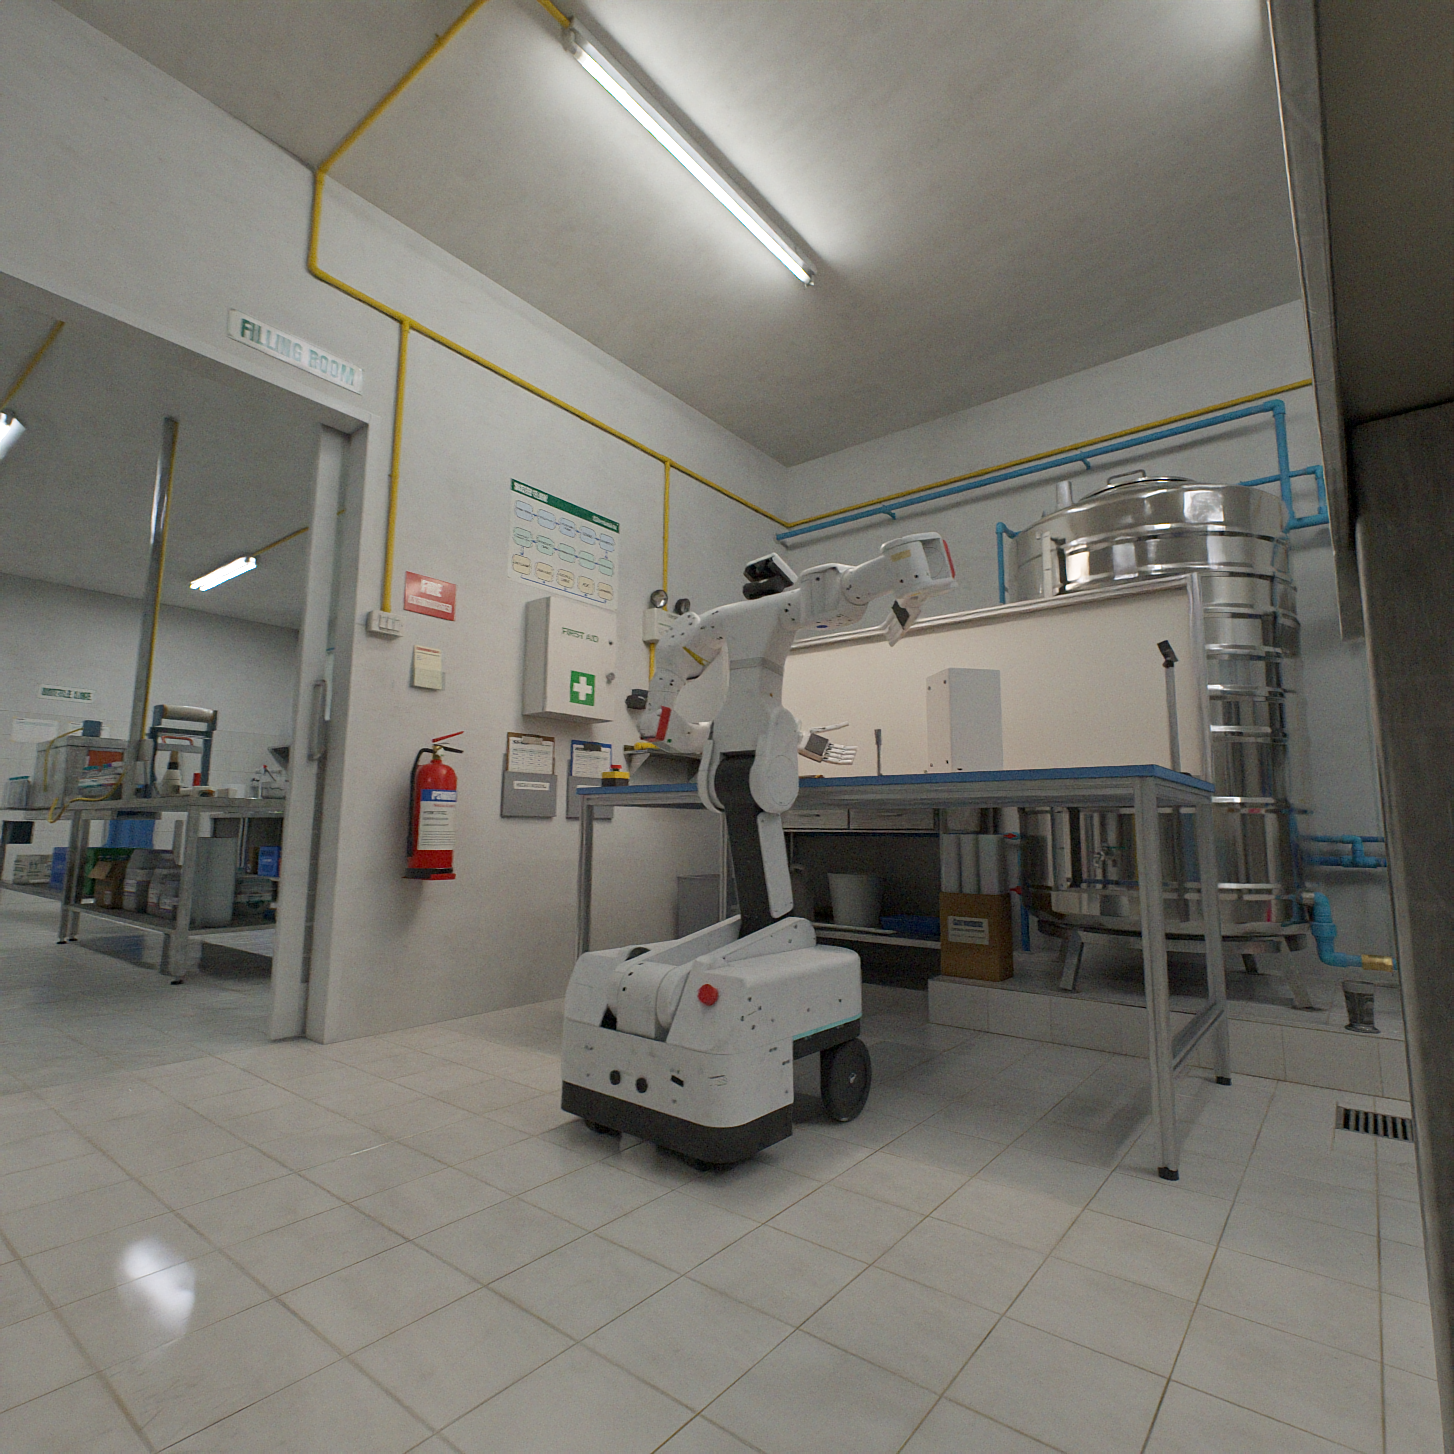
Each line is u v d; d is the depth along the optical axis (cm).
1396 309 15.4
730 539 434.5
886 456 443.4
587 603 348.9
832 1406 93.7
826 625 196.0
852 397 406.3
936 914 396.5
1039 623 264.4
